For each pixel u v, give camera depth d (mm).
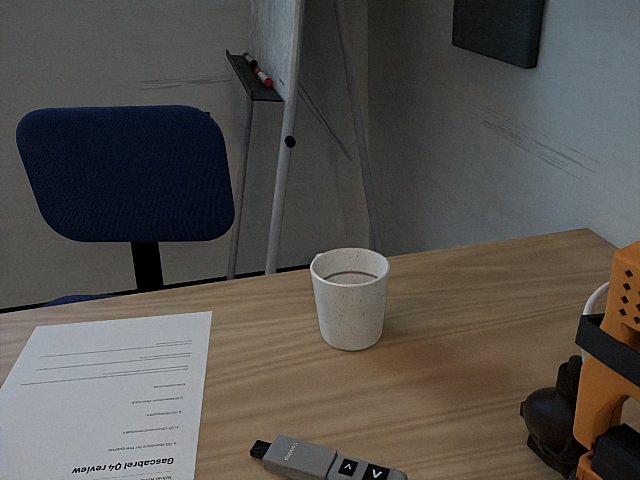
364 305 636
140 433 566
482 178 1256
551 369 627
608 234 885
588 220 927
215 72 1837
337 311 642
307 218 2116
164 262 2063
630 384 313
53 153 1206
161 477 518
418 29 1486
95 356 678
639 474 327
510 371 627
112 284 2054
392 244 1934
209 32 1785
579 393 350
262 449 527
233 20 1786
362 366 644
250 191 2025
